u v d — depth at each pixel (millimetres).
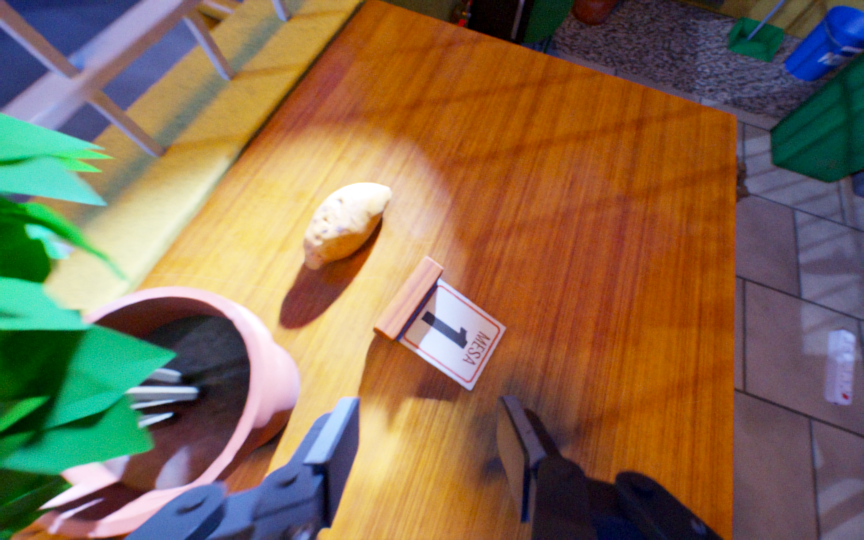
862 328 1296
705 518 262
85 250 94
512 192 368
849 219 1505
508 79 437
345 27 466
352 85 409
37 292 74
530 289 325
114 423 89
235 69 403
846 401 1138
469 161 379
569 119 418
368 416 270
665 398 295
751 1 1960
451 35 462
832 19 1657
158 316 208
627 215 369
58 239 305
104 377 90
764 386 1175
